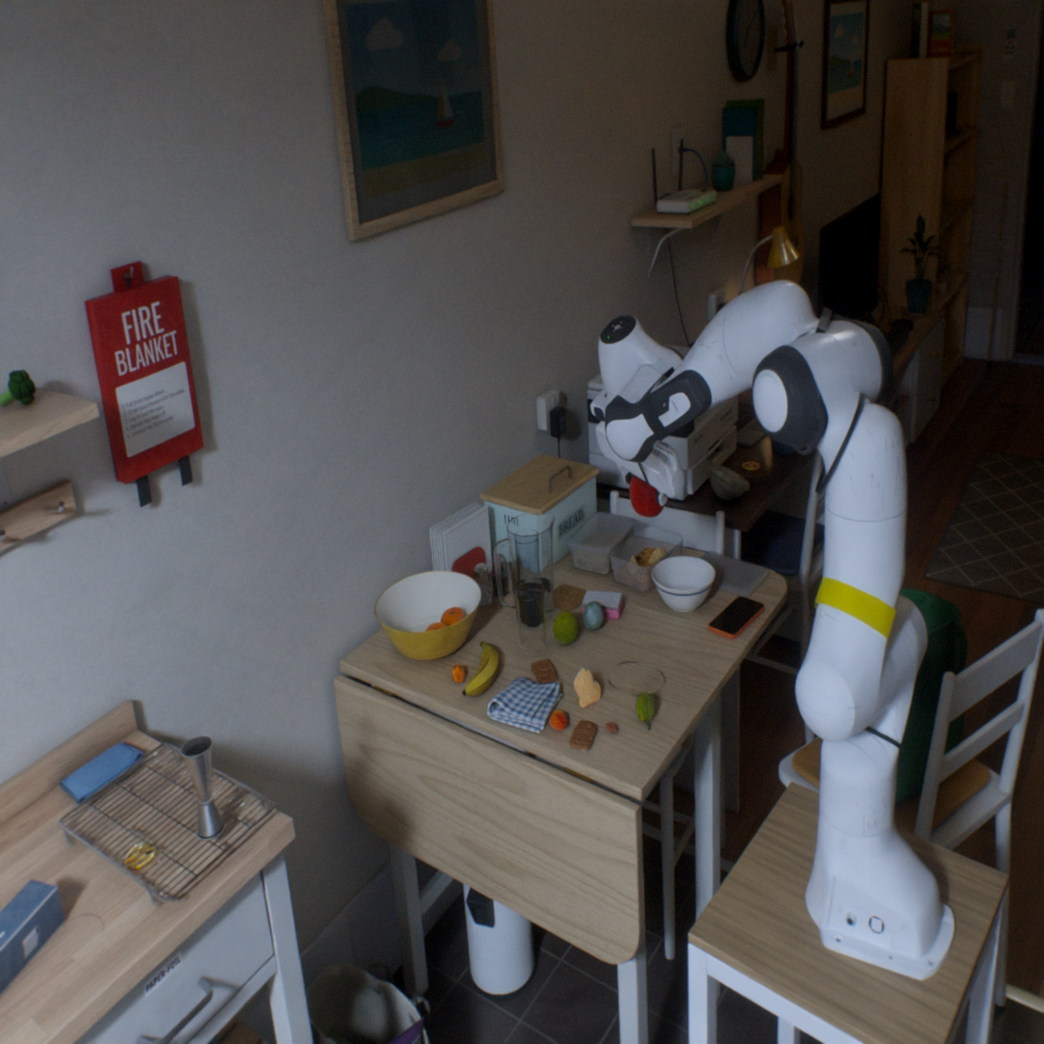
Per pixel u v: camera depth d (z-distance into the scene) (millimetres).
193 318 1817
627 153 3038
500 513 2505
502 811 1977
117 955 1355
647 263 3229
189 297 1805
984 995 1612
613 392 1769
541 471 2618
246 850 1509
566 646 2182
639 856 1795
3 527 1555
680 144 3214
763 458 2987
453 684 2096
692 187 3433
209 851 1515
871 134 5028
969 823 2101
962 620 3688
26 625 1622
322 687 2212
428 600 2318
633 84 3018
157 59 1694
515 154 2566
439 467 2460
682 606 2237
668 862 2430
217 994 1504
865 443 1292
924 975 1416
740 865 1635
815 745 2329
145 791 1617
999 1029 2257
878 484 1296
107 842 1552
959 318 5945
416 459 2383
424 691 2084
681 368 1542
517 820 1957
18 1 1490
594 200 2913
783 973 1450
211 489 1896
